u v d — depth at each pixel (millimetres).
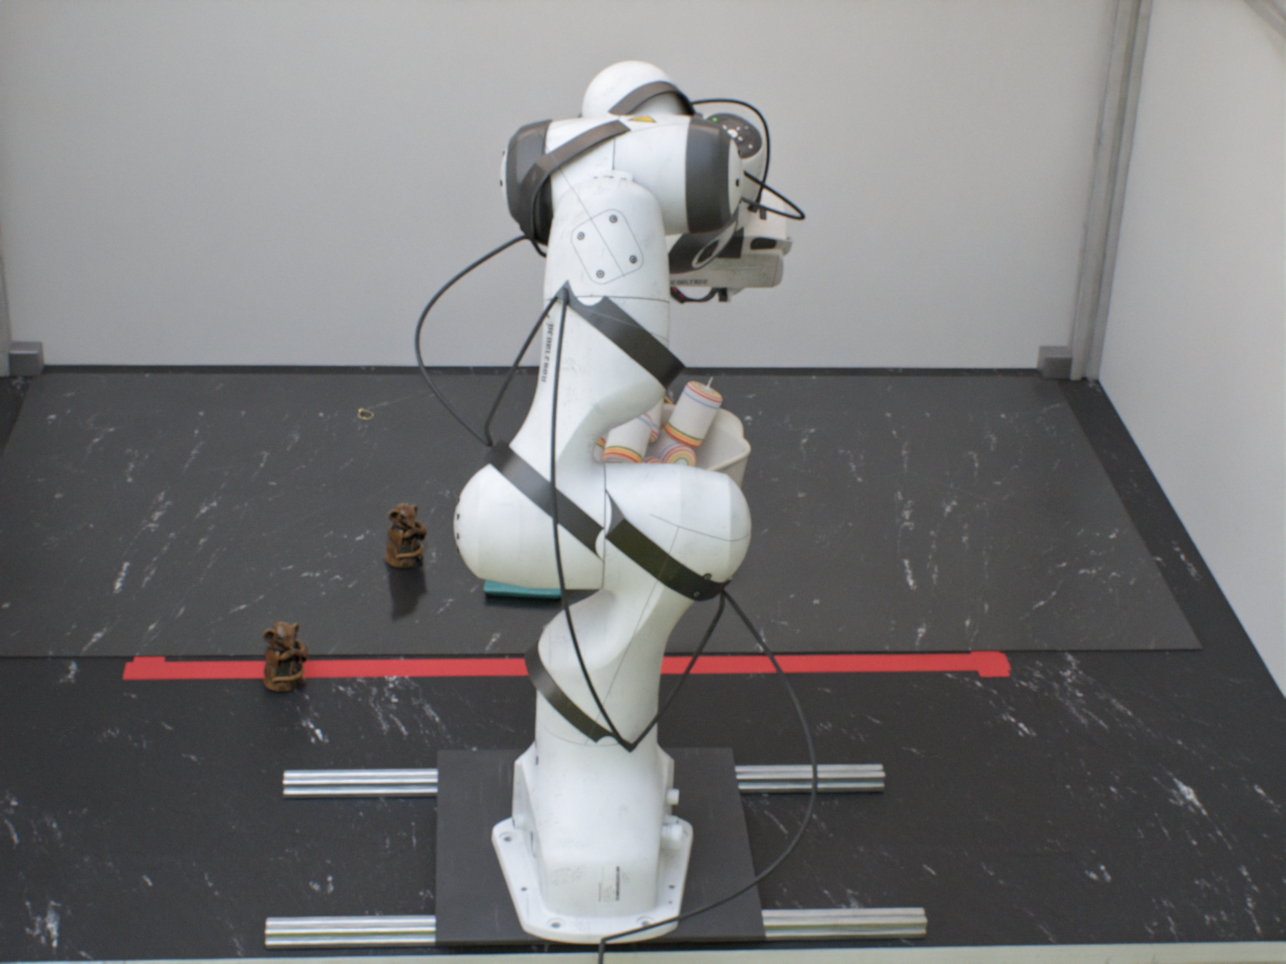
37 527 2665
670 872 2067
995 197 3051
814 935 2040
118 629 2470
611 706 1994
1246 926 2084
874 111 2983
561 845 1997
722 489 1942
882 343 3140
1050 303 3129
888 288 3102
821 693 2409
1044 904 2102
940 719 2372
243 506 2729
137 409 2954
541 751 2043
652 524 1918
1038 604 2589
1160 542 2734
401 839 2155
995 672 2458
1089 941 2056
